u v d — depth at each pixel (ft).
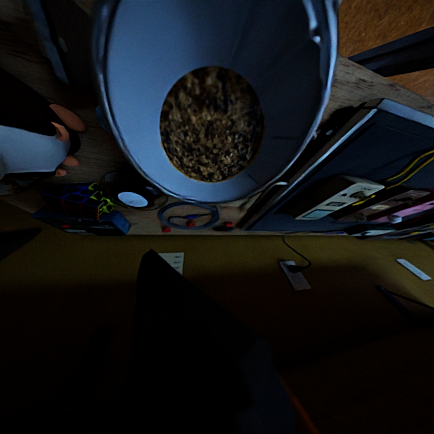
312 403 0.525
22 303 0.748
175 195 0.355
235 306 0.948
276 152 0.294
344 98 0.373
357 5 1.197
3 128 0.235
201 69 0.196
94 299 0.824
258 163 0.345
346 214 0.783
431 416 0.447
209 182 0.425
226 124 0.271
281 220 1.007
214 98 0.229
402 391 0.542
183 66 0.186
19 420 0.496
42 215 0.656
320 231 1.426
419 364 0.674
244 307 0.954
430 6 1.232
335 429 0.435
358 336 0.948
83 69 0.235
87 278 0.907
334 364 0.725
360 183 0.488
